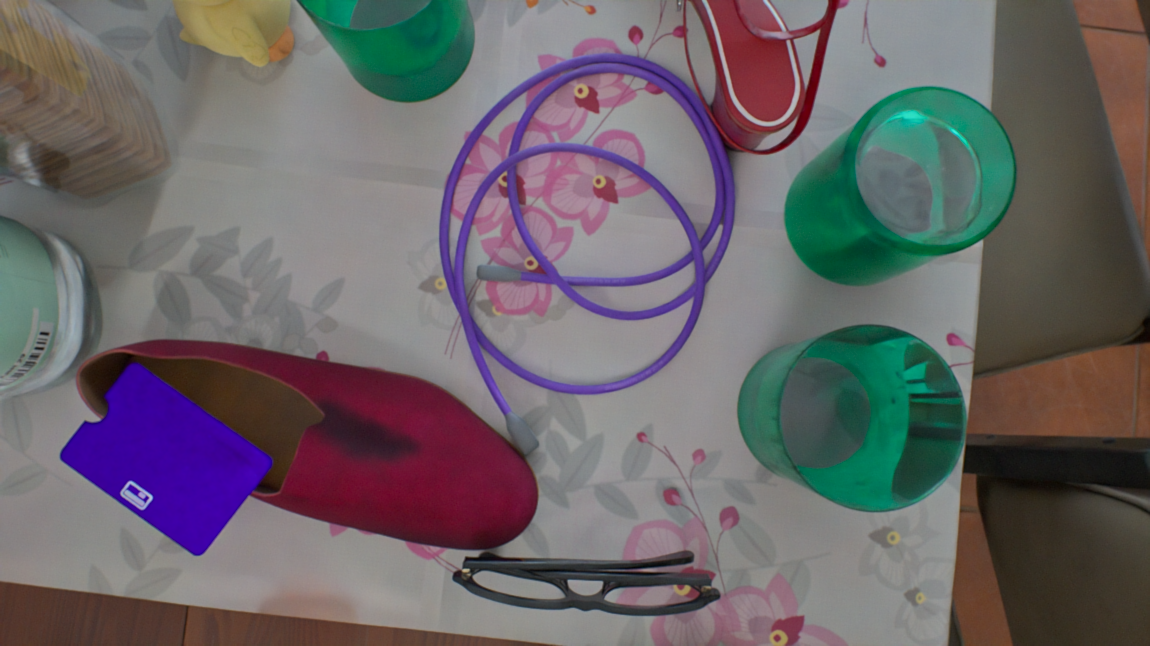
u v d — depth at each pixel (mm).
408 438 463
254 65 510
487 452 470
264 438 479
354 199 503
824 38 448
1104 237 798
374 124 508
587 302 490
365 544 485
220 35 462
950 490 487
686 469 490
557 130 508
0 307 398
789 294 500
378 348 495
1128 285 799
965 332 495
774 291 500
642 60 506
